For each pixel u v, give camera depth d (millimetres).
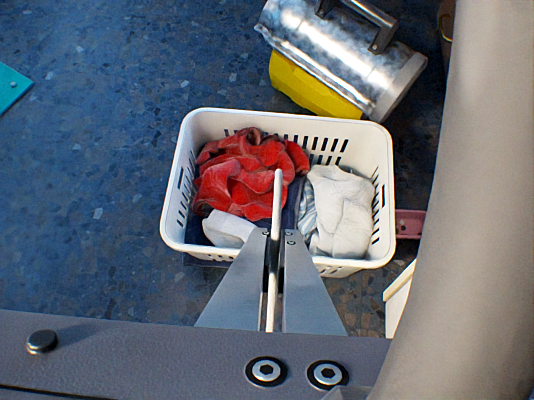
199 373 87
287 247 187
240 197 1222
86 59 1660
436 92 1596
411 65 1226
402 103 1572
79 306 1252
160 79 1615
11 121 1534
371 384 85
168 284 1283
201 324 134
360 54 1248
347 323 1237
